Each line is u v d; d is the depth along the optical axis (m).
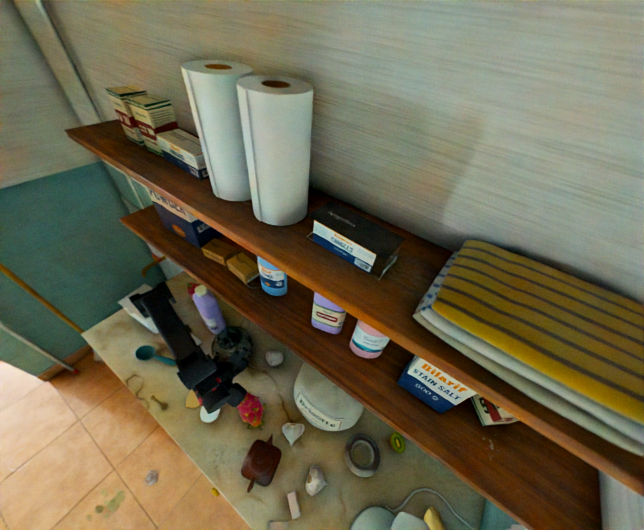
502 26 0.295
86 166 1.331
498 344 0.292
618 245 0.347
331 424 0.763
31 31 0.987
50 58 1.026
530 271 0.369
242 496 0.739
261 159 0.404
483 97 0.340
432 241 0.506
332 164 0.538
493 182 0.389
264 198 0.457
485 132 0.360
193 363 0.586
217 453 0.801
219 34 0.517
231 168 0.486
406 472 0.811
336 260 0.445
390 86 0.395
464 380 0.332
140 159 0.624
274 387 0.949
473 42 0.316
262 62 0.497
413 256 0.471
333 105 0.464
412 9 0.331
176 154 0.583
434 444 0.527
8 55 0.983
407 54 0.360
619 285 0.371
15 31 0.970
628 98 0.273
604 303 0.338
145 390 0.903
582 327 0.307
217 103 0.406
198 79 0.385
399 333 0.358
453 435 0.542
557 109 0.307
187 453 0.794
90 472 1.405
